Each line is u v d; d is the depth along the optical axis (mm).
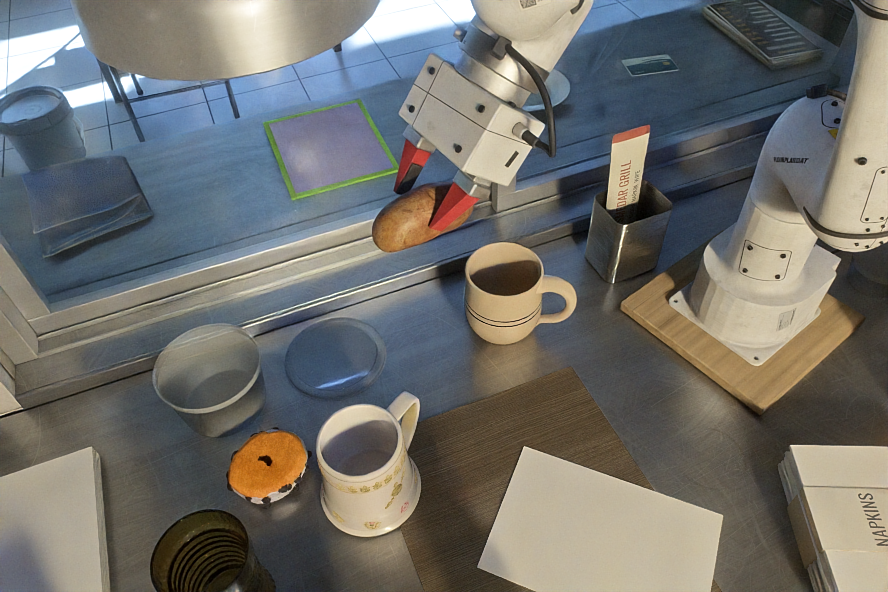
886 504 632
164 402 795
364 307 880
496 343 817
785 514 677
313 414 776
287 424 768
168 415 782
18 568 650
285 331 859
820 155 592
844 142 510
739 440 733
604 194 856
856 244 572
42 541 667
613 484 700
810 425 741
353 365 819
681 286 862
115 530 693
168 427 772
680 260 892
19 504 694
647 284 867
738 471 709
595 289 885
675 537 662
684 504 683
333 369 816
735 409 758
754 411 753
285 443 713
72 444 762
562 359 813
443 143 566
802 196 600
